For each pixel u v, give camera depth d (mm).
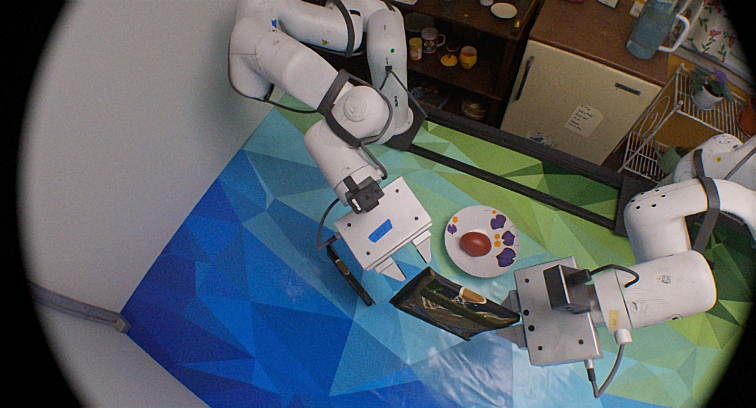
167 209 855
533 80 1212
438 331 747
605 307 370
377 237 489
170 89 738
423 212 494
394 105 898
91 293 707
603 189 885
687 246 382
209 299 813
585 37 1051
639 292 352
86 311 675
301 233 884
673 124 1527
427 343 736
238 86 591
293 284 820
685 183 381
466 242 778
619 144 1729
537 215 864
